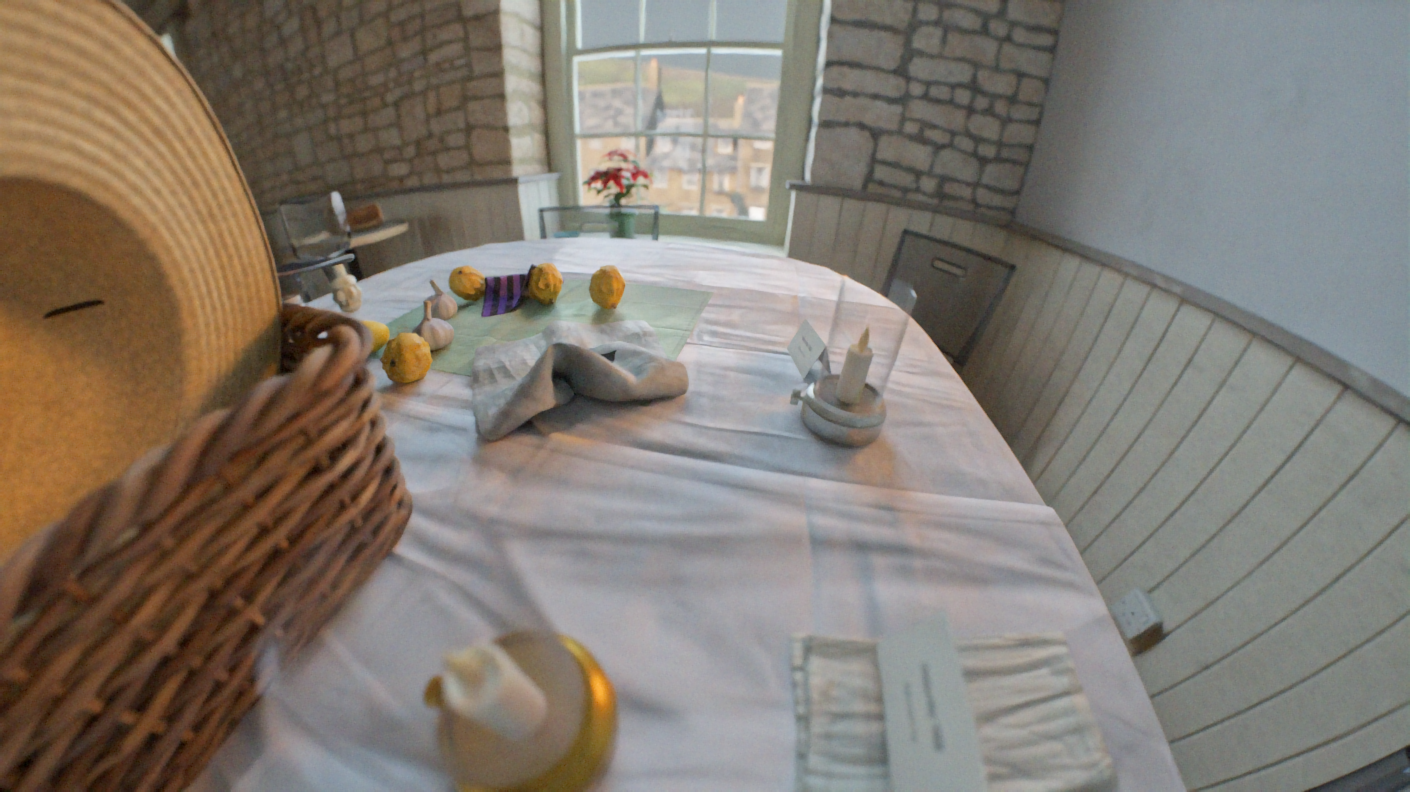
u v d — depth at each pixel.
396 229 1.381
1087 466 0.768
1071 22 0.776
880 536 0.262
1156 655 0.446
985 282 1.359
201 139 0.115
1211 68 0.387
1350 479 0.195
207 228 0.139
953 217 1.265
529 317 0.592
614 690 0.173
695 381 0.445
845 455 0.342
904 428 0.380
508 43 1.279
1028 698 0.153
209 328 0.158
